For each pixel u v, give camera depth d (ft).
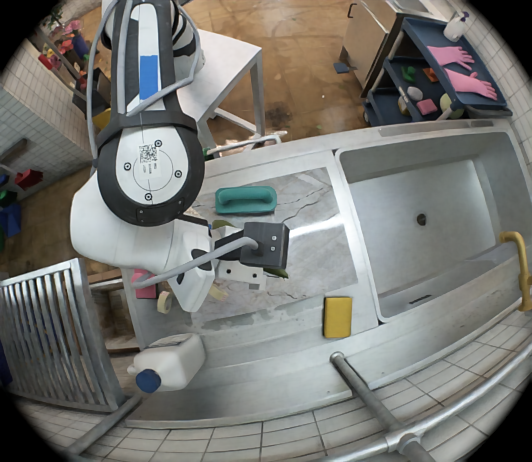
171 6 0.691
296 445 1.122
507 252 2.512
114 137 0.638
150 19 0.620
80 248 0.890
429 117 3.521
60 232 5.262
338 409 1.412
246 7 6.173
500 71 2.303
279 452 1.084
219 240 1.132
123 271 2.312
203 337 2.223
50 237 5.252
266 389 1.891
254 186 2.249
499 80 2.419
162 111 0.668
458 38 2.556
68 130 4.215
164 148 0.683
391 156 2.823
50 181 5.354
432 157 3.131
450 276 2.762
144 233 0.985
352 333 2.204
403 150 2.701
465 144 2.819
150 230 1.004
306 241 2.310
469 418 0.749
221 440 1.298
